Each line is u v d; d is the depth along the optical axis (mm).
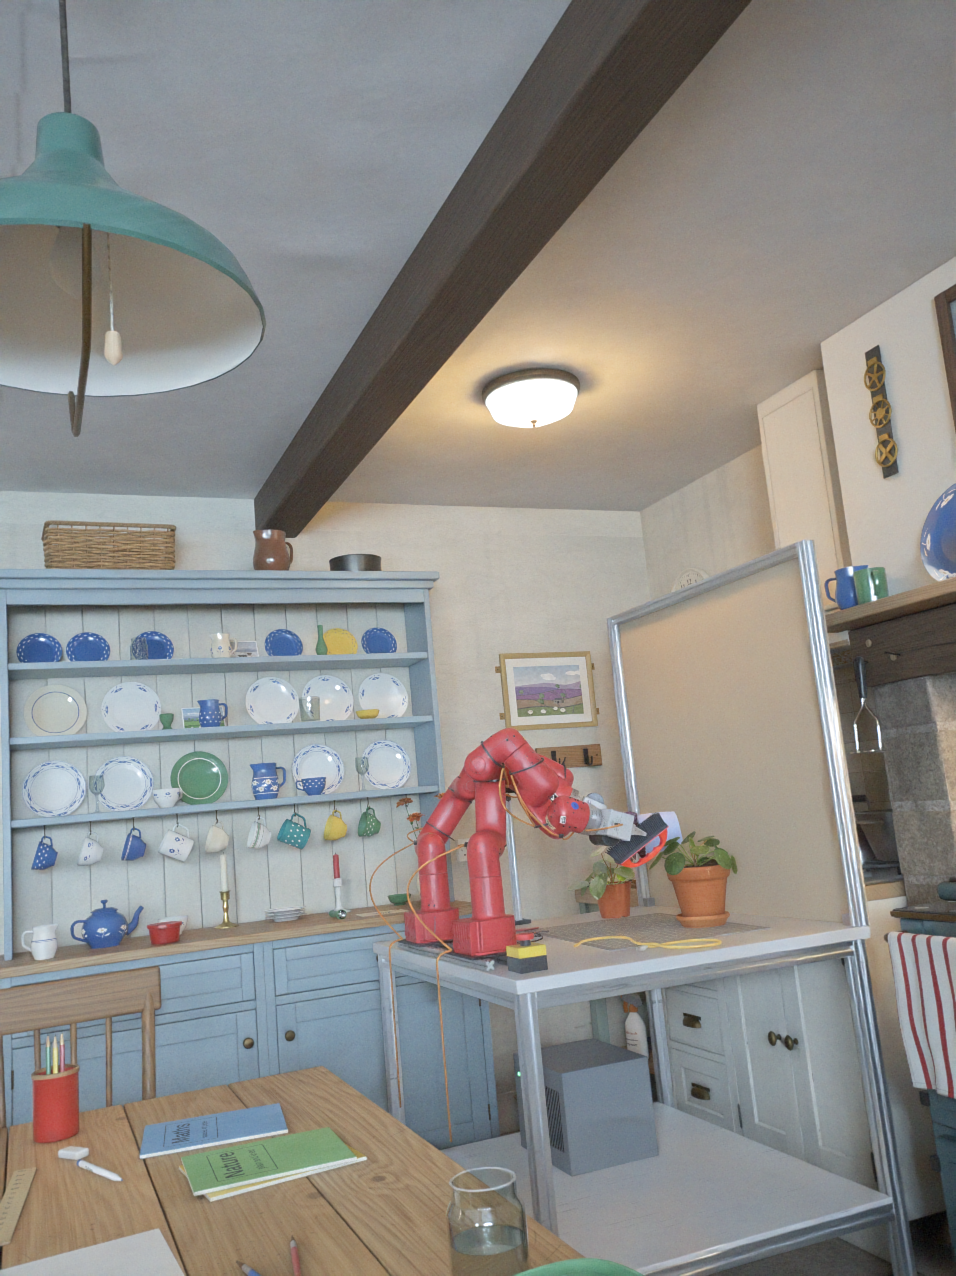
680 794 3352
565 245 2444
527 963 2343
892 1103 2744
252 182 2102
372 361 2693
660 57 1635
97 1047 3135
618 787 4477
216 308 1195
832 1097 2882
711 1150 2930
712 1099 3384
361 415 2941
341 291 2559
